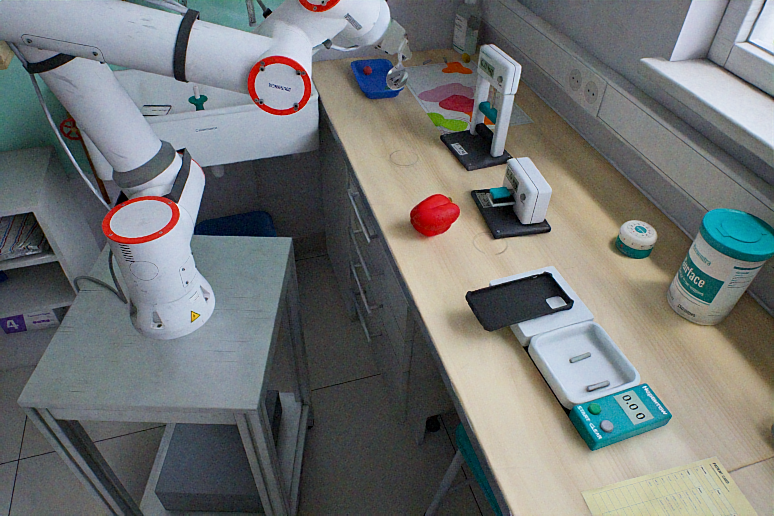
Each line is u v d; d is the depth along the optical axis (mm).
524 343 874
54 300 1614
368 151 1300
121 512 1139
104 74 825
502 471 729
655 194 1174
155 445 1568
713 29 1048
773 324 930
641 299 966
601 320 928
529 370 850
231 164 1840
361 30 790
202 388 878
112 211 868
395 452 1571
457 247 1057
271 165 1888
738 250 809
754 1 969
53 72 782
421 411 1458
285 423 1466
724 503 702
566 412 794
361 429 1622
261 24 768
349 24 765
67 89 801
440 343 885
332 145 1626
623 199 1183
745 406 810
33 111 1511
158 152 920
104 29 628
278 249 1124
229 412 861
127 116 864
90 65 803
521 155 1303
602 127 1303
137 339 947
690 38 1046
